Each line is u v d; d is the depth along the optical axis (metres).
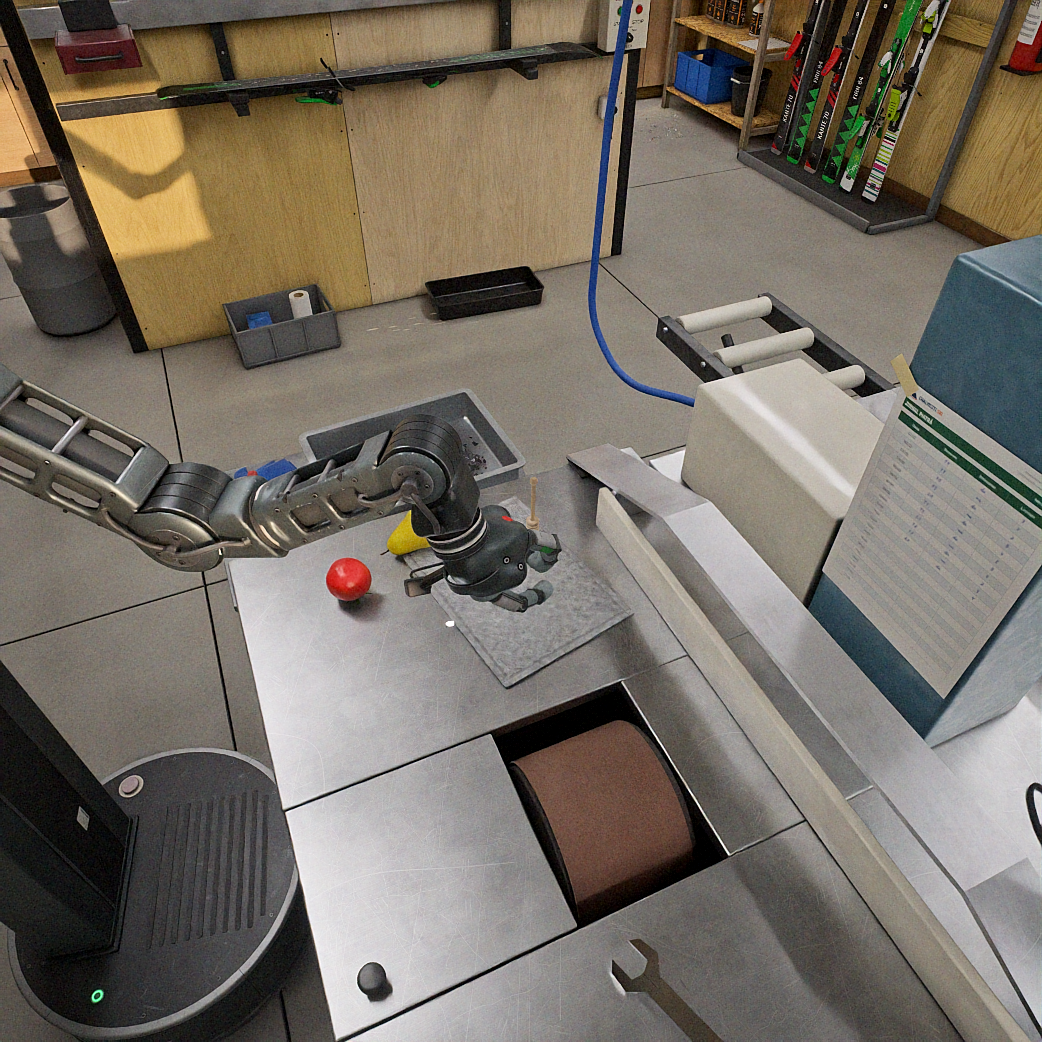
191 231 2.971
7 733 1.127
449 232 3.399
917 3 3.695
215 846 1.492
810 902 0.818
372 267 3.361
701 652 1.006
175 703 2.005
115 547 2.404
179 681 2.053
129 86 2.597
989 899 0.711
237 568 1.156
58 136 2.607
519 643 1.052
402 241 3.339
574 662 1.036
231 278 3.149
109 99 2.558
